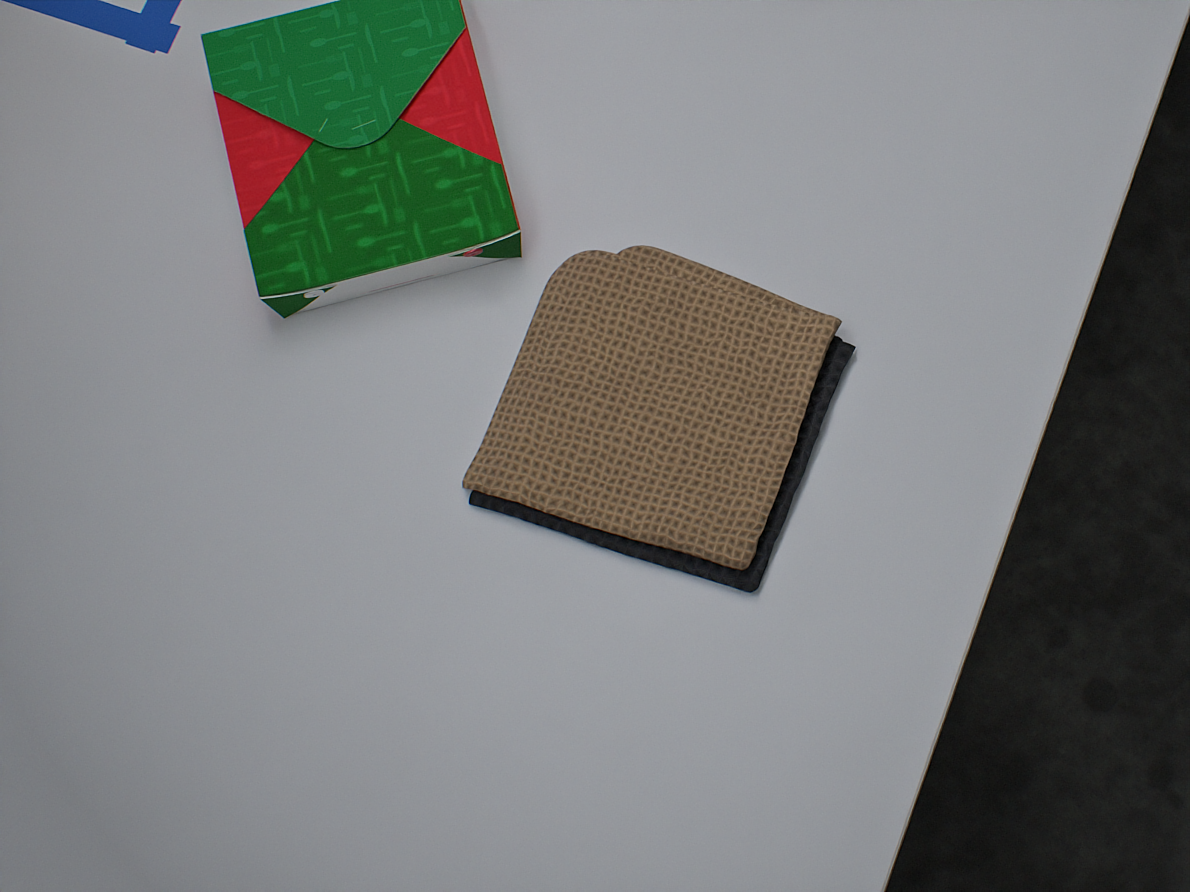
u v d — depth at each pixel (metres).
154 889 1.288
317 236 1.347
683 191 1.411
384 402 1.372
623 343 1.361
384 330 1.386
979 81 1.431
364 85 1.375
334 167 1.359
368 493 1.356
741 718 1.314
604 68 1.436
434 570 1.341
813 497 1.352
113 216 1.410
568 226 1.405
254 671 1.325
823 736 1.310
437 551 1.345
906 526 1.346
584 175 1.415
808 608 1.332
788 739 1.310
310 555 1.345
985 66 1.434
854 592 1.335
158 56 1.442
